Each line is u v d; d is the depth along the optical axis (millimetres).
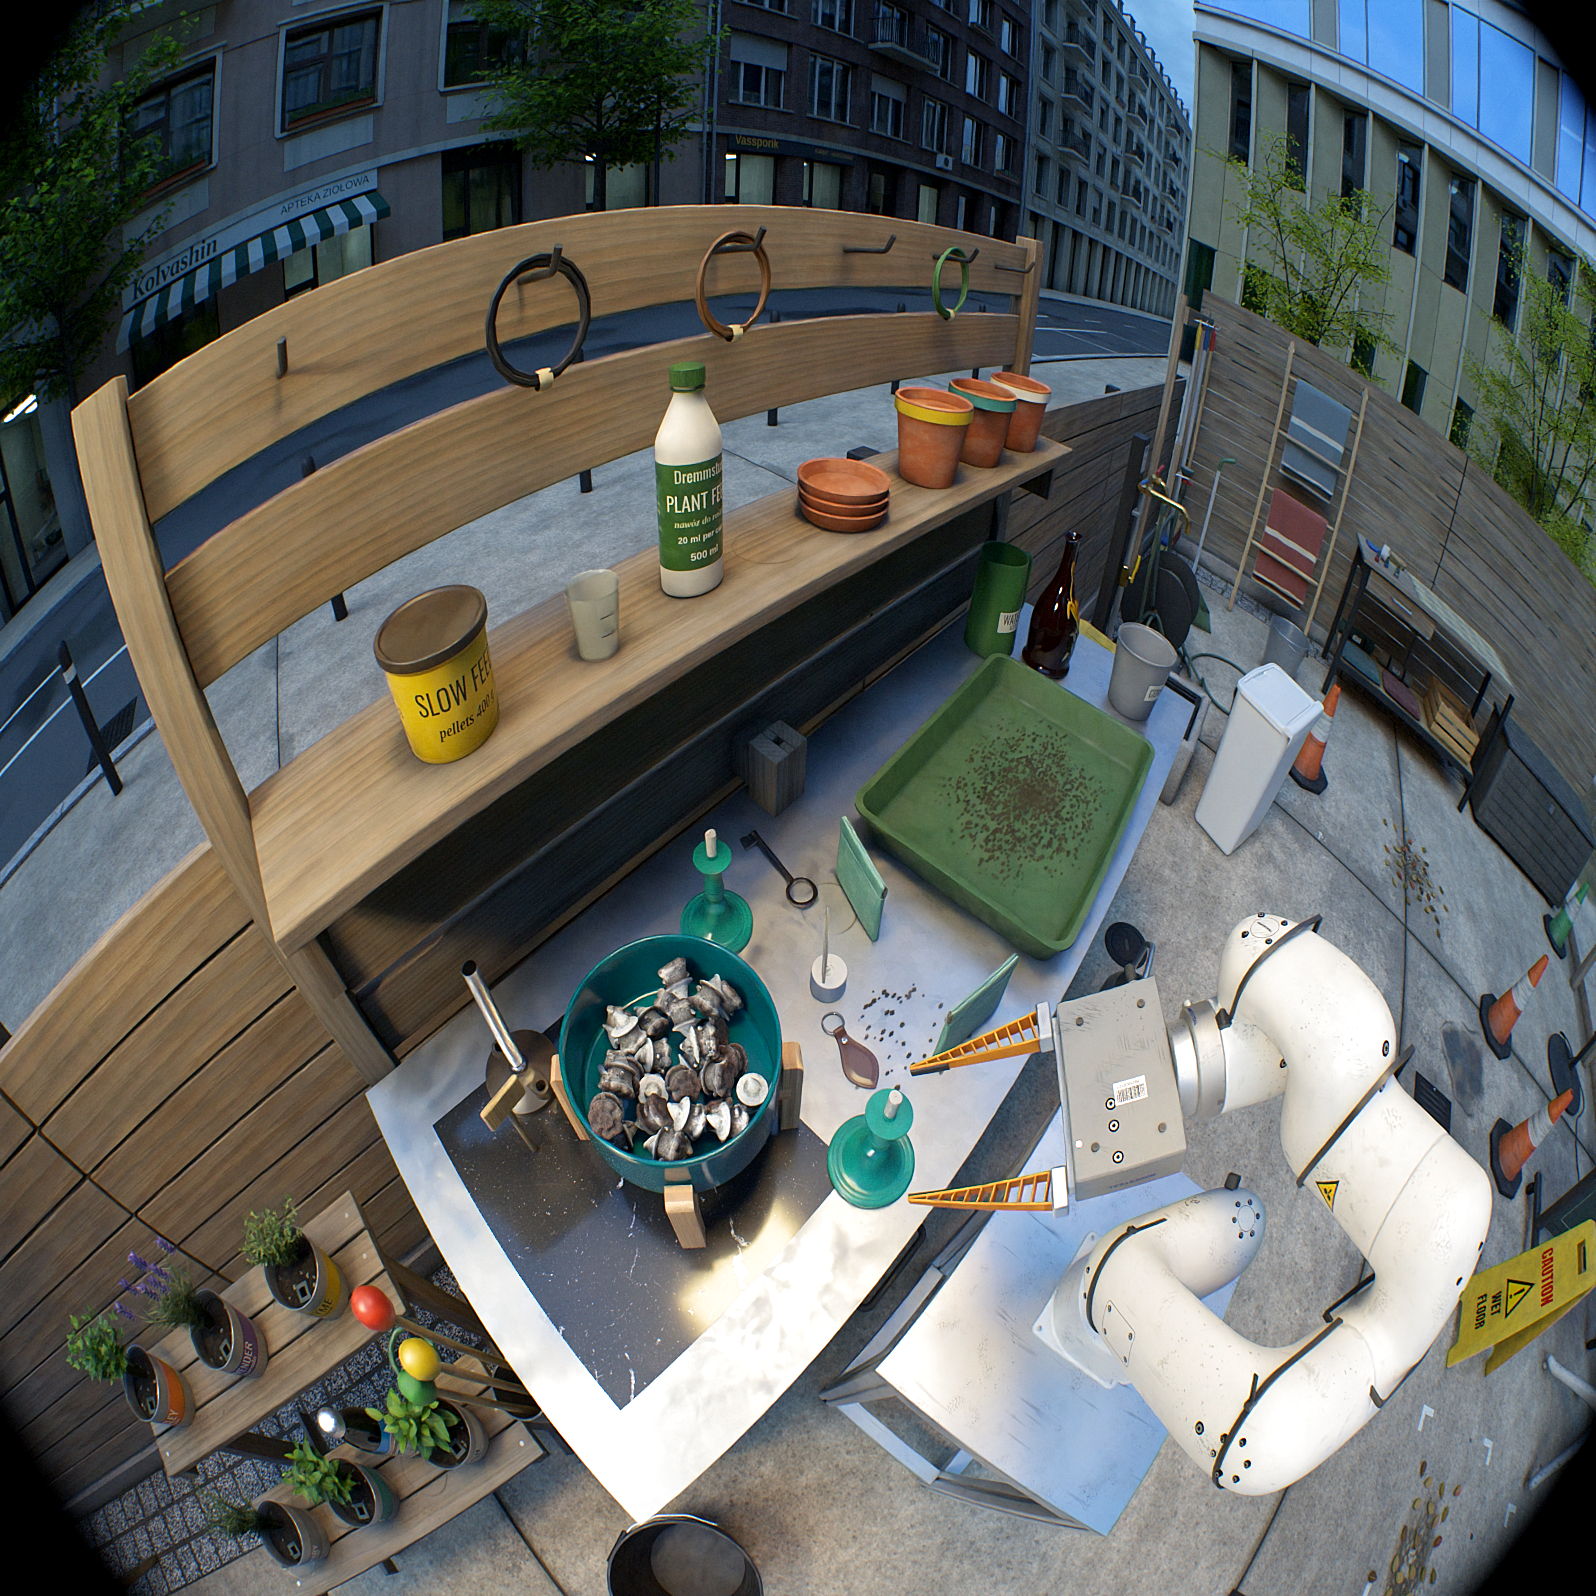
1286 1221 1209
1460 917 1881
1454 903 1947
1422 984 1671
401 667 432
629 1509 380
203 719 363
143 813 1948
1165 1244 337
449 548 3644
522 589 3257
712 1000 618
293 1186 751
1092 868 966
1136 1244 339
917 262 859
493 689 523
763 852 975
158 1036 482
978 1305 544
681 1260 582
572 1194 617
